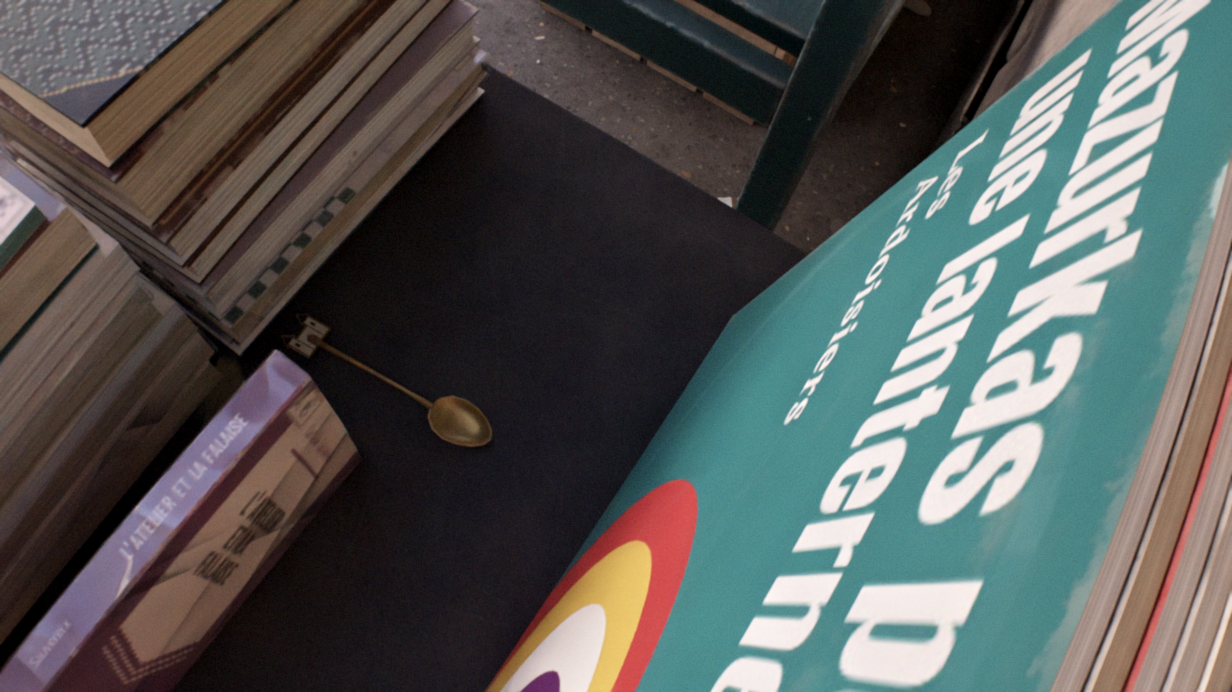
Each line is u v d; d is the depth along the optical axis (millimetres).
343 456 365
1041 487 102
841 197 822
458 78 426
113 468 350
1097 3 439
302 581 369
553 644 300
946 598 106
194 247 329
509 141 458
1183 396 92
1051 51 519
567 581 359
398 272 425
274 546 354
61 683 250
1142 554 84
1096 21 195
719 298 436
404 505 385
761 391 272
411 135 420
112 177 277
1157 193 119
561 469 398
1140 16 169
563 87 838
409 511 384
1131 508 86
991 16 935
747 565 181
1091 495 92
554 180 452
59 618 253
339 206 395
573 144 461
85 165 295
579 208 447
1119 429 95
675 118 836
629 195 452
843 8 415
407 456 393
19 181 266
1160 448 89
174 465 274
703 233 448
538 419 405
